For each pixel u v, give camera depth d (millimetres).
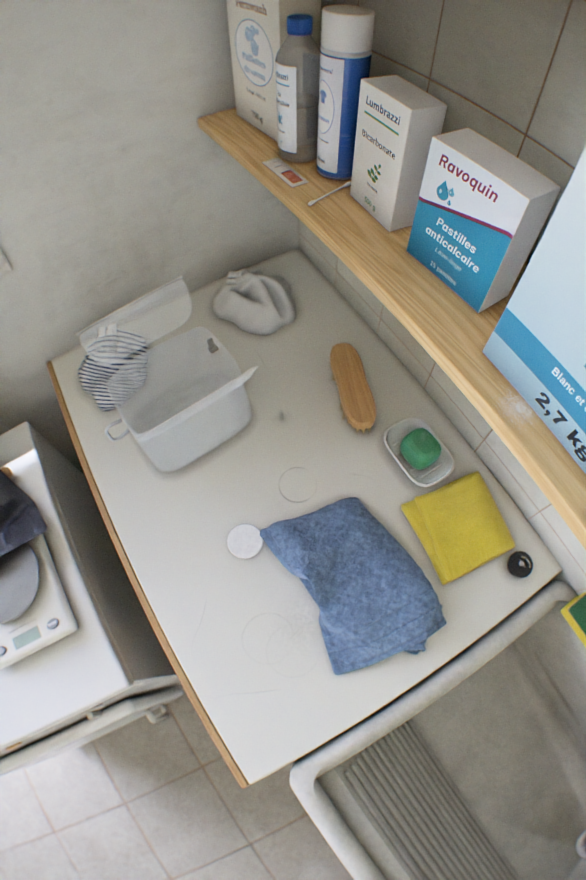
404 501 735
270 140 574
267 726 588
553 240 275
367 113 400
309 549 663
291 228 934
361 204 502
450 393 761
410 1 374
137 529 712
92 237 698
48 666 630
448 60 393
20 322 747
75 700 610
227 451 772
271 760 567
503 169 322
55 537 722
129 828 1152
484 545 686
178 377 795
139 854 1114
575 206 244
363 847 532
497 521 694
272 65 470
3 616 614
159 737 1292
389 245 472
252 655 632
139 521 718
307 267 961
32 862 1063
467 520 695
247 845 1146
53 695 611
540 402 370
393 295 438
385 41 444
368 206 491
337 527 689
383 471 758
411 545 704
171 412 800
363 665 619
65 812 1158
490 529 687
